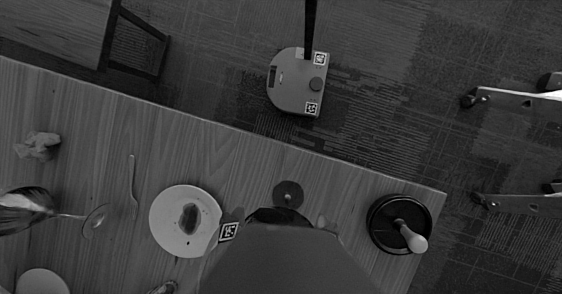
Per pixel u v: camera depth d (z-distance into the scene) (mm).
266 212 213
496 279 1152
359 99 1072
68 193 408
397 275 393
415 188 371
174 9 1064
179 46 1086
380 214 359
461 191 1102
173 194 381
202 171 388
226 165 384
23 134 398
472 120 1056
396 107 1067
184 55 1090
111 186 401
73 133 392
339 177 376
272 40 1058
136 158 392
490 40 1006
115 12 663
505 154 1068
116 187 401
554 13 978
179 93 1116
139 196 401
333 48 1048
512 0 980
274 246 53
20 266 434
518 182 1081
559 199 729
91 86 379
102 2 642
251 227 68
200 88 1107
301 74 916
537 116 749
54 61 1130
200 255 387
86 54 664
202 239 395
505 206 945
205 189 392
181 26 1073
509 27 995
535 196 809
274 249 51
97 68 671
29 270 429
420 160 1093
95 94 381
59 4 649
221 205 394
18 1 655
